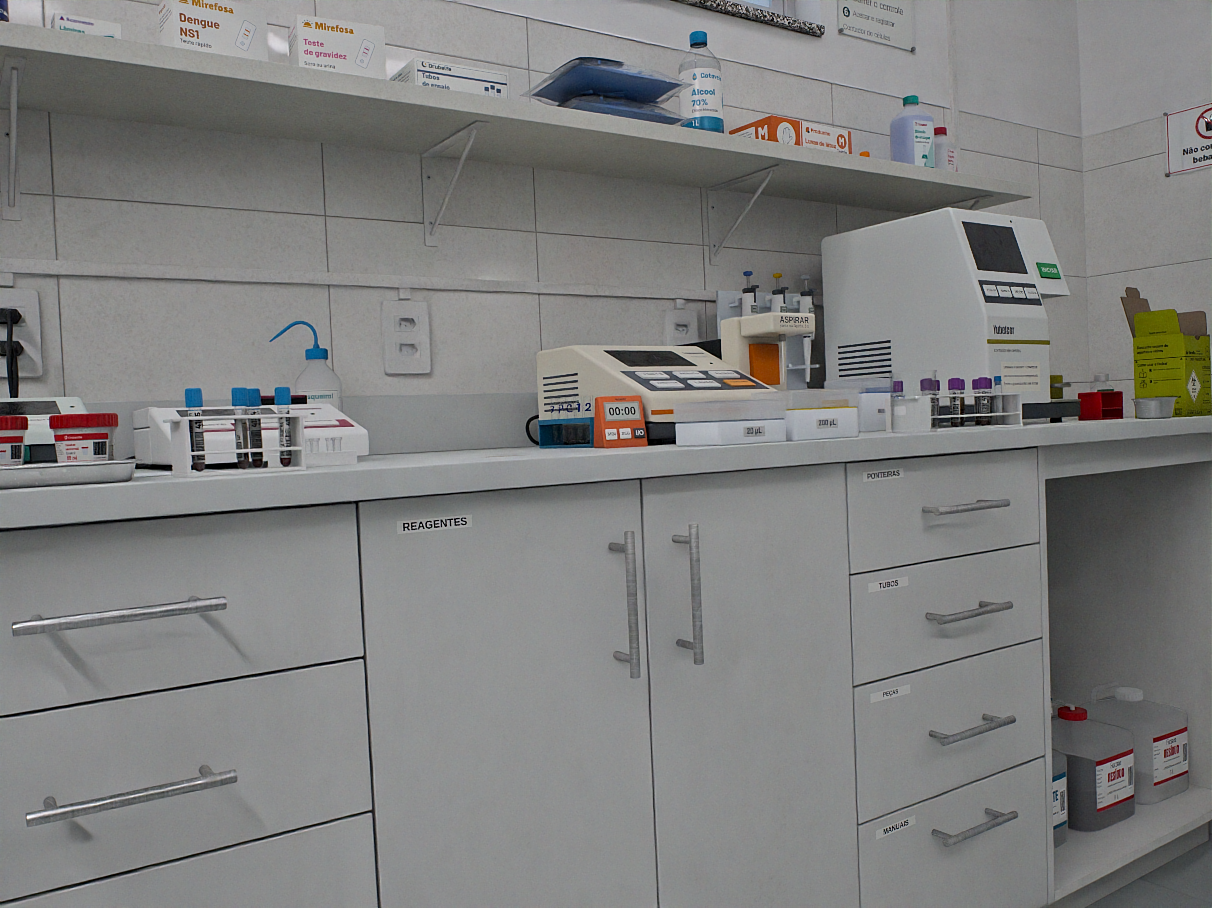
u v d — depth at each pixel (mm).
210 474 973
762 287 2206
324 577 994
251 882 956
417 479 1016
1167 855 2023
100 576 883
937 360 1905
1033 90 2758
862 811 1422
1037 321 1897
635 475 1164
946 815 1525
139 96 1400
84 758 876
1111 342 2850
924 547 1492
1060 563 2351
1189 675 2116
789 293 2250
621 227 1998
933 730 1506
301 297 1649
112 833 889
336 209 1680
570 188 1933
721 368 1677
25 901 851
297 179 1643
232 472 986
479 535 1088
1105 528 2255
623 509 1192
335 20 1546
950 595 1526
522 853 1119
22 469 867
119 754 892
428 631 1056
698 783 1257
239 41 1469
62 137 1453
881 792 1443
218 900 939
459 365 1806
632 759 1201
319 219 1664
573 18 1936
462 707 1078
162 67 1298
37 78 1311
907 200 2320
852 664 1412
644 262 2030
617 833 1190
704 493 1260
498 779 1102
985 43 2640
